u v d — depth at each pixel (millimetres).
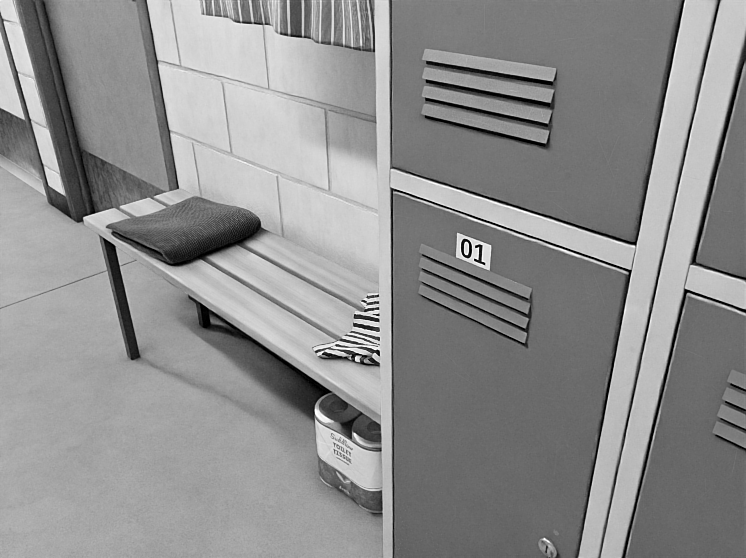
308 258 1570
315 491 1517
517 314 610
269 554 1372
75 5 2322
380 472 1397
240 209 1695
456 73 566
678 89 440
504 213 581
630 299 520
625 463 580
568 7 475
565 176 524
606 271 527
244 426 1715
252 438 1675
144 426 1724
